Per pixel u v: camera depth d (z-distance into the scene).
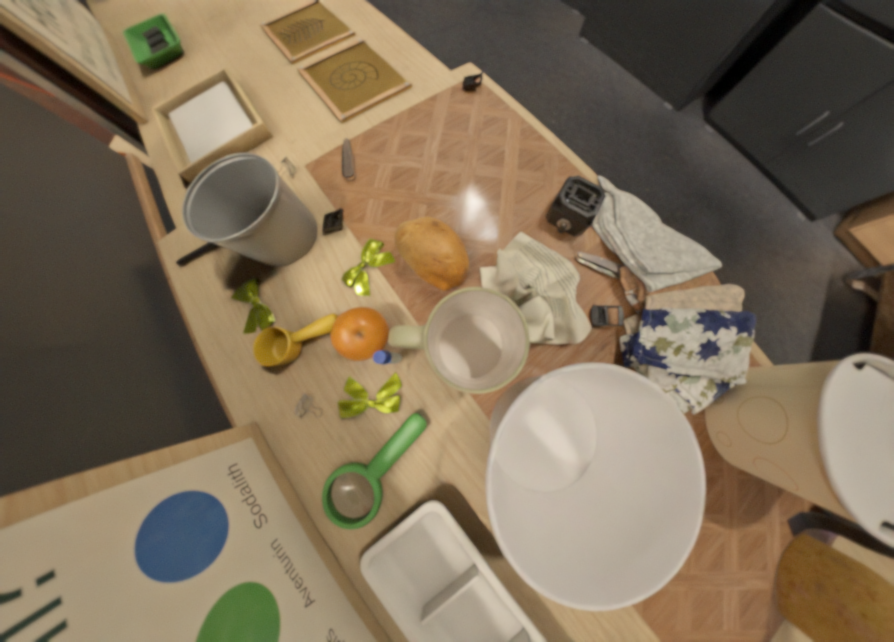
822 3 0.836
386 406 0.292
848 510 0.168
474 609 0.251
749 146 1.302
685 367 0.265
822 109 0.987
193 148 0.428
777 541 0.271
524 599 0.257
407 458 0.290
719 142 1.381
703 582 0.261
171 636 0.124
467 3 1.638
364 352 0.266
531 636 0.225
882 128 0.885
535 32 1.568
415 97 0.426
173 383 0.278
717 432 0.289
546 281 0.334
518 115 0.420
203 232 0.265
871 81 0.845
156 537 0.147
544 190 0.382
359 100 0.480
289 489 0.271
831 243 1.241
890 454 0.189
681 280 0.304
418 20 1.570
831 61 0.890
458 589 0.241
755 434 0.241
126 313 0.272
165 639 0.121
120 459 0.190
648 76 1.425
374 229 0.358
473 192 0.378
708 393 0.282
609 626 0.250
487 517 0.277
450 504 0.279
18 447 0.145
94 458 0.175
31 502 0.112
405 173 0.383
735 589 0.258
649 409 0.204
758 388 0.254
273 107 0.479
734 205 1.269
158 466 0.175
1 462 0.137
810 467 0.191
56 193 0.264
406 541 0.266
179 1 0.586
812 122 1.021
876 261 1.166
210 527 0.180
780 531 0.274
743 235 1.224
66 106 0.519
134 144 0.491
